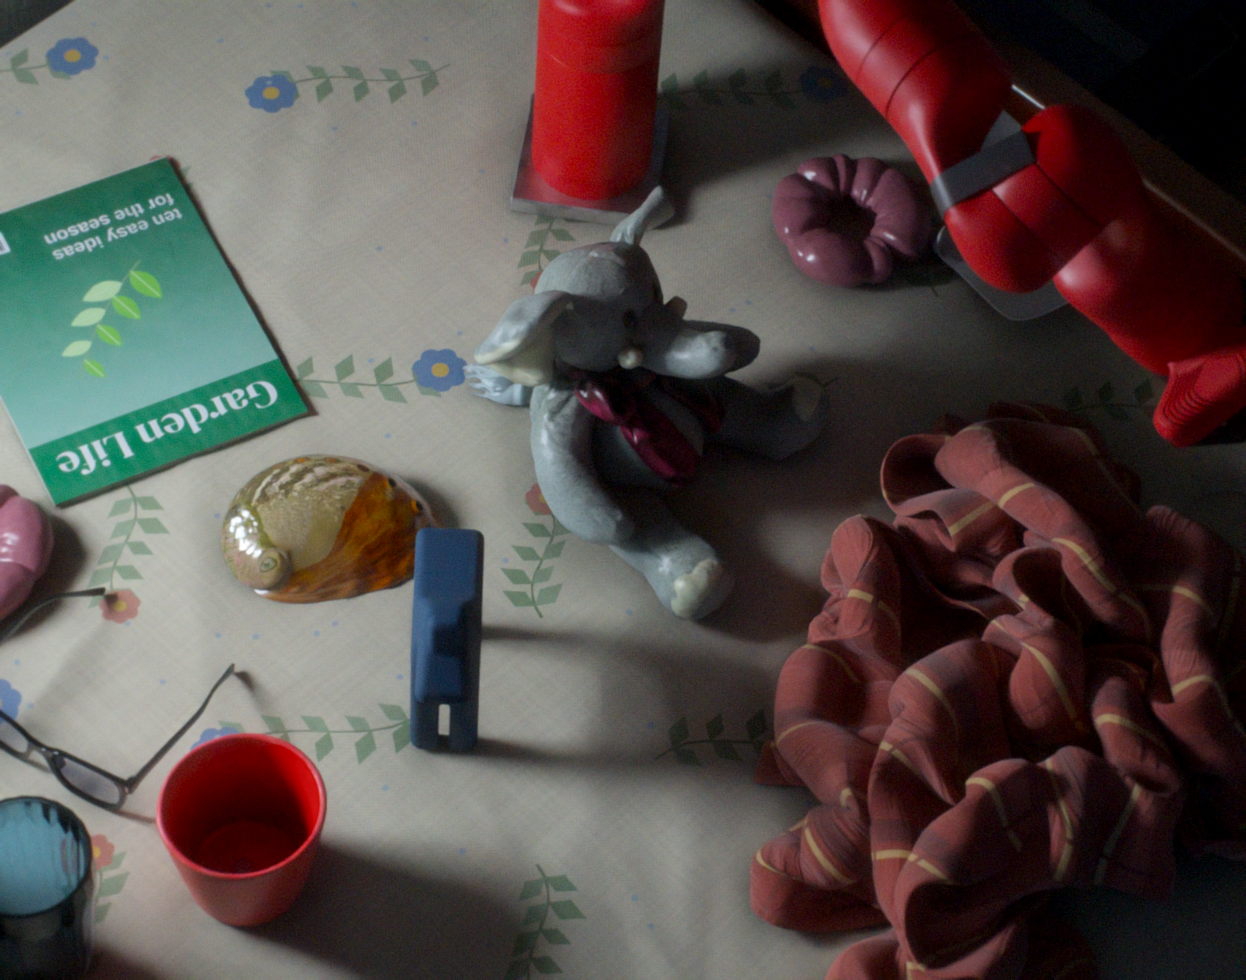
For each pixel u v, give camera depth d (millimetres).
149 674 2301
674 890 2228
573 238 2546
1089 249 1846
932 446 2383
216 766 2177
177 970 2174
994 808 2162
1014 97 2591
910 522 2340
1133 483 2414
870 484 2424
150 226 2523
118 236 2516
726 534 2395
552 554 2377
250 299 2495
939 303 2527
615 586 2363
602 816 2256
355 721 2288
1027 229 1775
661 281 2526
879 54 1821
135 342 2459
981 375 2490
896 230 2524
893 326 2510
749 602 2362
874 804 2182
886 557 2296
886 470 2372
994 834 2160
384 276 2515
